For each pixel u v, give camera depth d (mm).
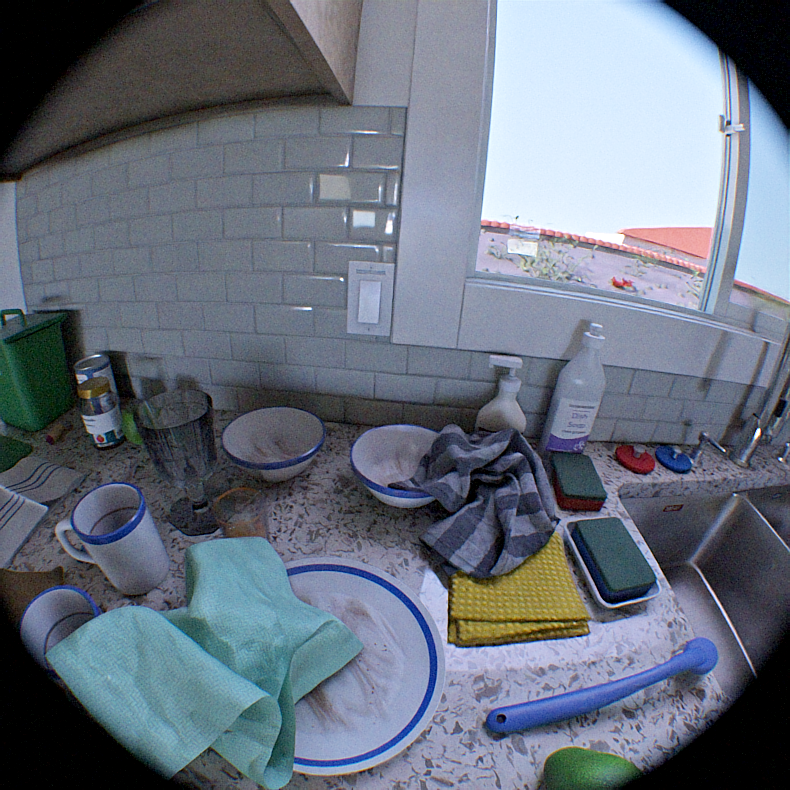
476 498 426
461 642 272
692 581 550
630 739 164
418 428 512
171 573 302
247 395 607
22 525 273
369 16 347
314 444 502
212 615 188
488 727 195
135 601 259
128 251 498
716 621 443
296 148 433
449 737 192
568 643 268
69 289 526
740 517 500
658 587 298
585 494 439
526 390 578
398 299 518
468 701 222
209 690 140
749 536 462
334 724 190
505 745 182
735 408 573
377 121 415
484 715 209
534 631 276
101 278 518
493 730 191
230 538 305
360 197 463
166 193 457
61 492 348
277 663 208
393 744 173
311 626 238
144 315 549
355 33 341
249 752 127
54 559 263
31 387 440
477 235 527
